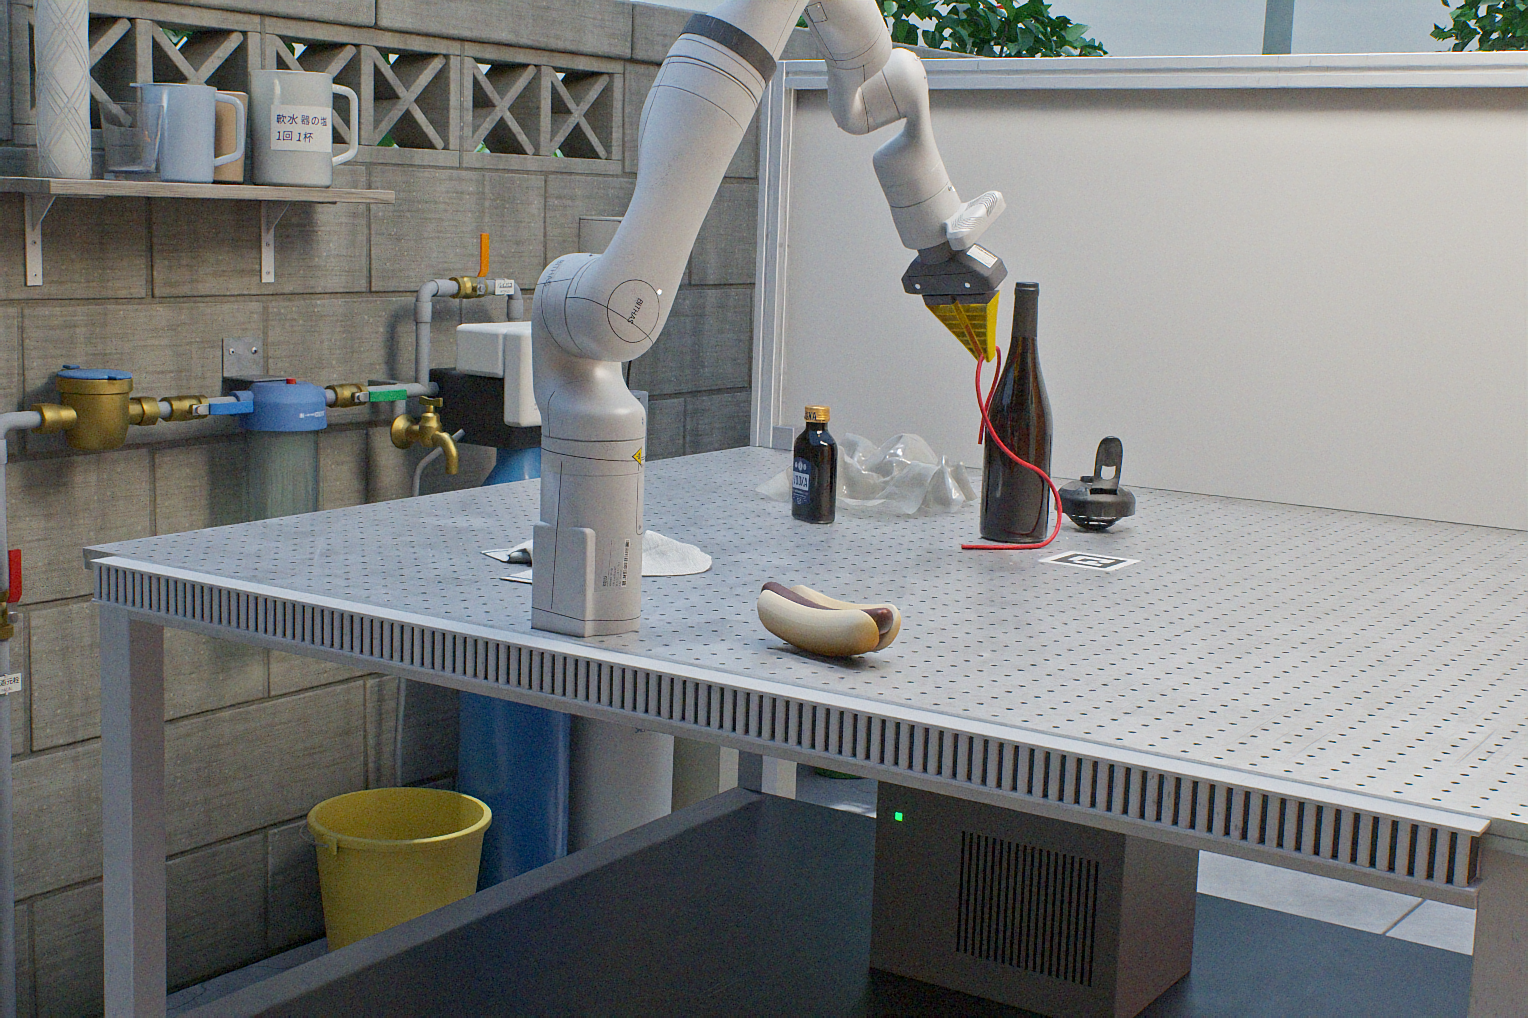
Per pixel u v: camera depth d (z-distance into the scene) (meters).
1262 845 1.357
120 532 2.707
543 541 1.736
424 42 3.061
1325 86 2.569
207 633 1.987
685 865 2.785
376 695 3.137
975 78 2.825
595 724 3.166
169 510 2.770
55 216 2.569
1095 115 2.774
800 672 1.624
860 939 2.529
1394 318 2.579
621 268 1.678
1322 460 2.651
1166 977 2.395
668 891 2.679
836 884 2.730
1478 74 2.452
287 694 2.992
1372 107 2.565
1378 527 2.507
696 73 1.714
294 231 2.891
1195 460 2.748
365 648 1.811
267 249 2.850
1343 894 3.466
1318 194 2.615
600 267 1.676
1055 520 2.470
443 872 2.860
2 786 2.508
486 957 2.427
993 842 2.323
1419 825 1.297
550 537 1.731
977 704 1.540
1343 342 2.618
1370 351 2.600
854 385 3.036
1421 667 1.725
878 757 1.521
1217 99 2.676
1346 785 1.357
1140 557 2.226
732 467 2.853
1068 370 2.838
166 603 1.958
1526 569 2.238
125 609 1.989
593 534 1.716
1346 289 2.609
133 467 2.712
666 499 2.528
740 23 1.724
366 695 3.125
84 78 2.450
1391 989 2.432
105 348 2.653
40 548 2.609
